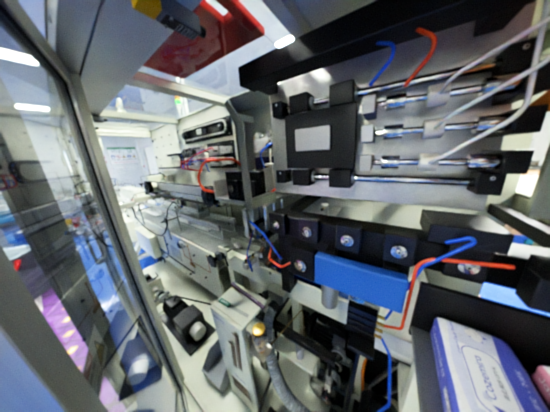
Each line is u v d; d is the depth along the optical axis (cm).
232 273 100.5
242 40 42.8
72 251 63.1
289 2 30.6
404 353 48.1
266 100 91.8
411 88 34.7
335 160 41.6
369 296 38.3
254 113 104.8
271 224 53.6
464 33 28.4
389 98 31.0
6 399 9.6
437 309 30.8
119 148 602.3
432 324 32.0
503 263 28.1
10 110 47.3
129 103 378.4
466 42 28.6
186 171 130.9
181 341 95.8
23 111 358.3
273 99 54.0
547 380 21.3
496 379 20.6
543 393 21.4
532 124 22.1
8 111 41.8
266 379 78.4
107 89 51.4
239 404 70.0
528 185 59.8
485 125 25.0
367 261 43.5
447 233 29.4
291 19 32.9
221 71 274.5
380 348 53.5
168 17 24.2
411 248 33.8
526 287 24.3
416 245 33.3
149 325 58.6
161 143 144.0
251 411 67.8
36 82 248.3
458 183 32.1
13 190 25.4
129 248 55.7
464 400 19.3
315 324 86.4
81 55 35.0
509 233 25.2
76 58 35.8
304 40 31.7
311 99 43.5
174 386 68.8
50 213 44.8
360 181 43.2
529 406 18.0
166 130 133.0
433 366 27.2
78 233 327.3
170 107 432.8
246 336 78.9
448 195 35.9
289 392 58.8
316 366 65.5
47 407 10.9
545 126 374.4
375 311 43.8
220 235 117.7
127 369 104.5
